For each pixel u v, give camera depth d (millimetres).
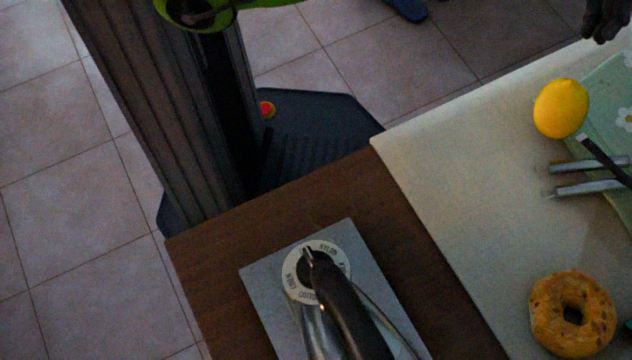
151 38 908
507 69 1890
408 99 1866
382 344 582
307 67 1944
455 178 823
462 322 749
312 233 814
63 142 1880
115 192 1791
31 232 1752
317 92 1586
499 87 884
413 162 838
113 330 1610
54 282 1680
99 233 1736
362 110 1553
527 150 834
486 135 849
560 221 787
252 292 767
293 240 811
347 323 592
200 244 817
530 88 877
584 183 786
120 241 1721
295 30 2013
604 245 769
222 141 1233
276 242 811
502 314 741
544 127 805
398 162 842
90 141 1875
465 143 845
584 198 798
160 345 1584
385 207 823
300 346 733
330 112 1555
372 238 805
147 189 1788
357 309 598
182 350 1575
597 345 693
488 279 760
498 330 734
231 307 777
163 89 1001
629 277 749
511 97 873
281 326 745
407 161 840
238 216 832
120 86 1019
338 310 600
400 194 830
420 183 825
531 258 767
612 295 740
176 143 1124
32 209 1785
